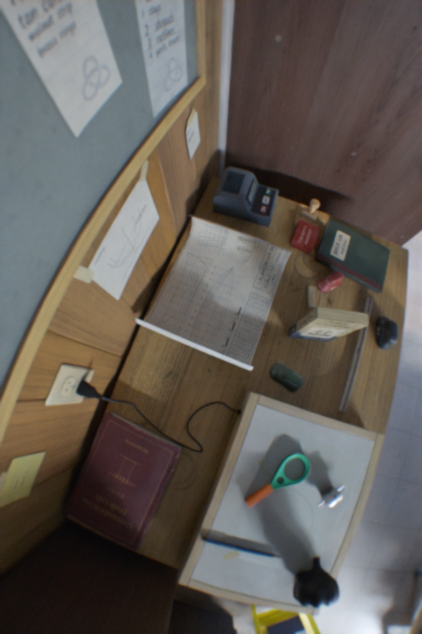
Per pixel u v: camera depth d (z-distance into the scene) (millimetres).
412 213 764
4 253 186
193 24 280
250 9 364
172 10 226
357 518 416
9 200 171
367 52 380
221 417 540
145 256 518
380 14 301
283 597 371
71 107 184
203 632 861
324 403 549
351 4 303
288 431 468
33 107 151
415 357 1441
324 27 362
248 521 419
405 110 466
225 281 627
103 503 452
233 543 406
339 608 1011
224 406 547
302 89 513
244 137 705
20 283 215
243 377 565
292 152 711
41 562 334
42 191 200
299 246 643
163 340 585
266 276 632
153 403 546
